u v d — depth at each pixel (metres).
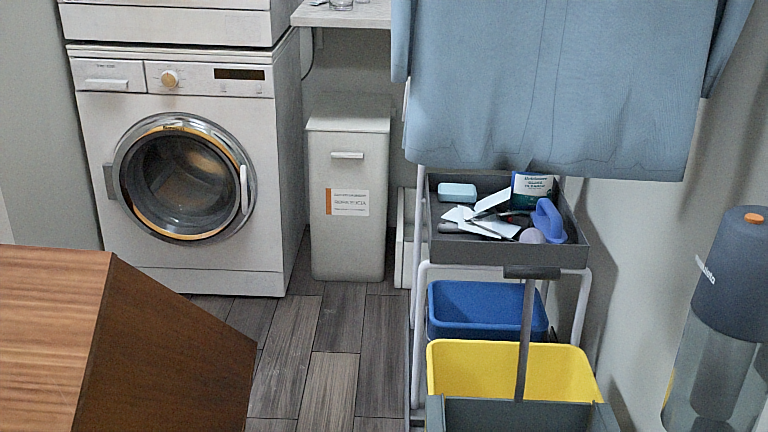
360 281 2.452
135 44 1.990
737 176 0.995
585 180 1.776
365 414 1.845
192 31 1.926
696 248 1.118
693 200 1.136
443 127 0.935
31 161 1.842
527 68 0.921
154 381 1.007
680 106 0.907
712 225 1.066
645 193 1.351
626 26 0.864
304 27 2.080
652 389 1.283
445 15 0.869
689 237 1.146
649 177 0.955
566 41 0.896
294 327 2.196
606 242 1.584
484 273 2.374
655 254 1.289
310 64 2.553
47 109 1.916
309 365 2.026
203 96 2.011
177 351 1.090
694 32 0.864
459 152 0.954
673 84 0.896
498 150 0.963
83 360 0.795
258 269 2.277
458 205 1.663
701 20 0.857
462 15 0.875
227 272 2.289
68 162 2.046
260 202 2.162
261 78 1.974
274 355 2.064
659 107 0.911
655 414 1.265
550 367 1.502
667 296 1.227
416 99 0.927
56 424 0.774
